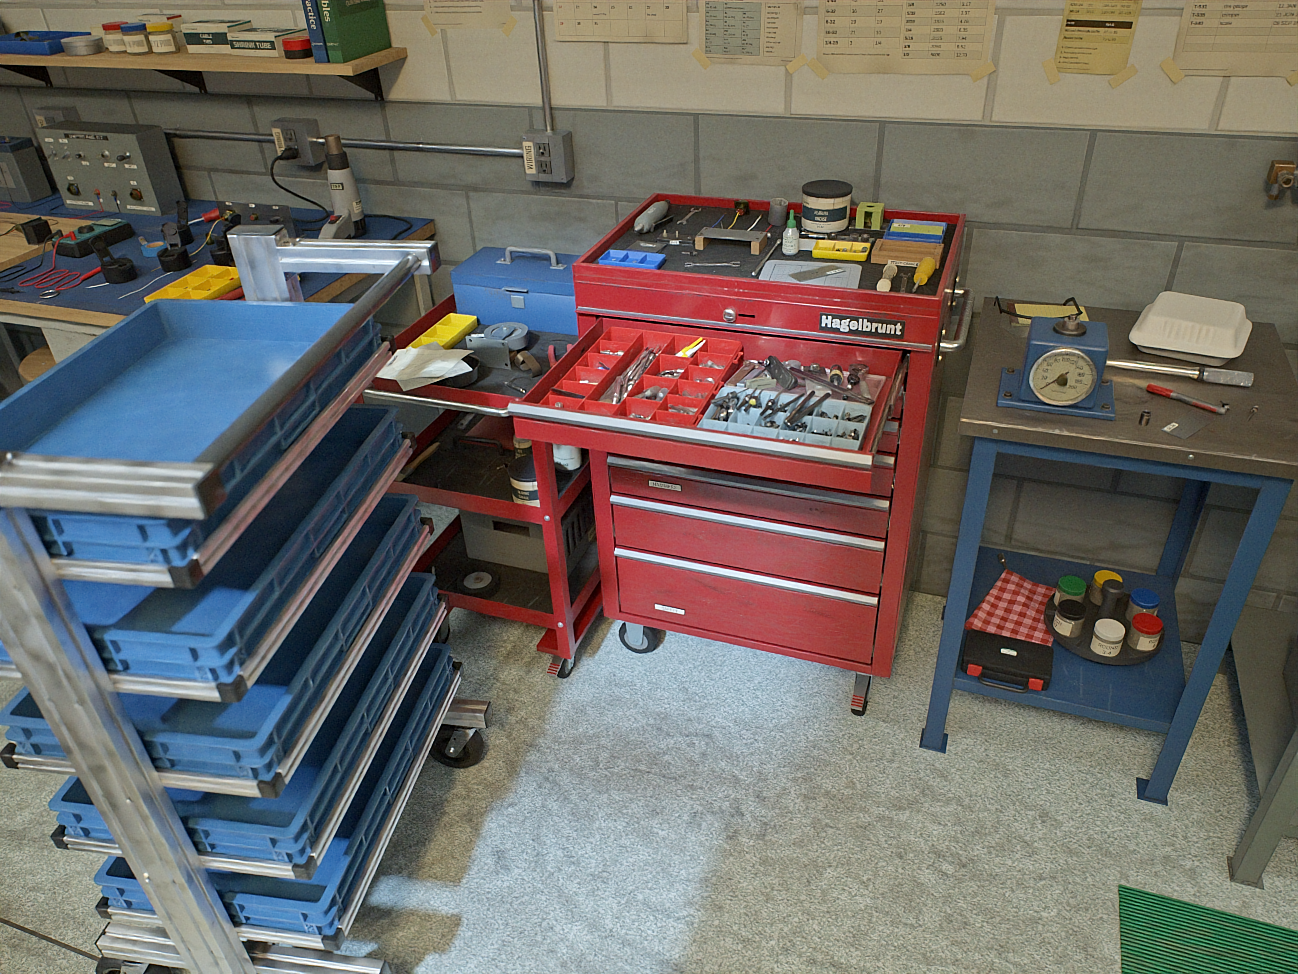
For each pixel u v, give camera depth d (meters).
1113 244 1.932
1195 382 1.714
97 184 2.571
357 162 2.440
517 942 1.794
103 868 1.548
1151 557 2.276
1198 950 1.720
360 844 1.598
